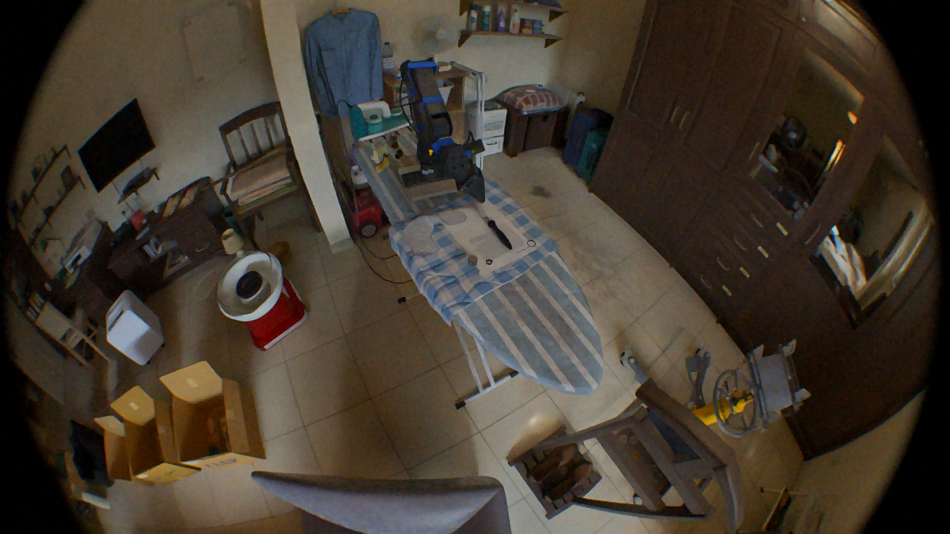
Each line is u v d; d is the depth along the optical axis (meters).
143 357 1.091
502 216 0.875
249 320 1.228
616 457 0.604
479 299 0.693
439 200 0.908
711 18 0.840
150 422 0.833
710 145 1.318
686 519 0.374
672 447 0.564
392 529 0.514
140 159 1.088
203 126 1.359
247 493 0.890
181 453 0.724
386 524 0.511
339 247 1.894
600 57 2.238
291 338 1.491
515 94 2.429
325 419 1.239
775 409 0.594
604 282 1.877
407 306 1.690
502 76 2.506
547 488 1.056
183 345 1.322
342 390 1.347
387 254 1.924
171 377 0.853
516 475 1.143
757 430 1.135
